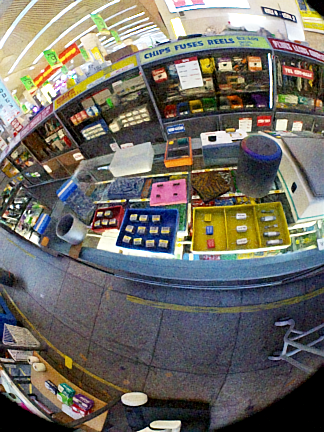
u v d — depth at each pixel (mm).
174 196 382
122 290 1123
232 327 635
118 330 879
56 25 2577
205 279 247
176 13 2109
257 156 222
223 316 722
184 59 943
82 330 925
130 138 1778
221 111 1247
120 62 1104
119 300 1067
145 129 1635
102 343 810
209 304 824
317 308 318
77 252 387
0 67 2581
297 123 956
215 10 1678
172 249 279
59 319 1037
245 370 320
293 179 218
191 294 926
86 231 423
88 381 498
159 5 1939
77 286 1267
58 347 793
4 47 1669
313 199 157
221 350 539
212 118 1319
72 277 1356
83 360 687
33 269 1608
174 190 395
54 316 1069
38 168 2712
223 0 1230
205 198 345
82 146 2011
